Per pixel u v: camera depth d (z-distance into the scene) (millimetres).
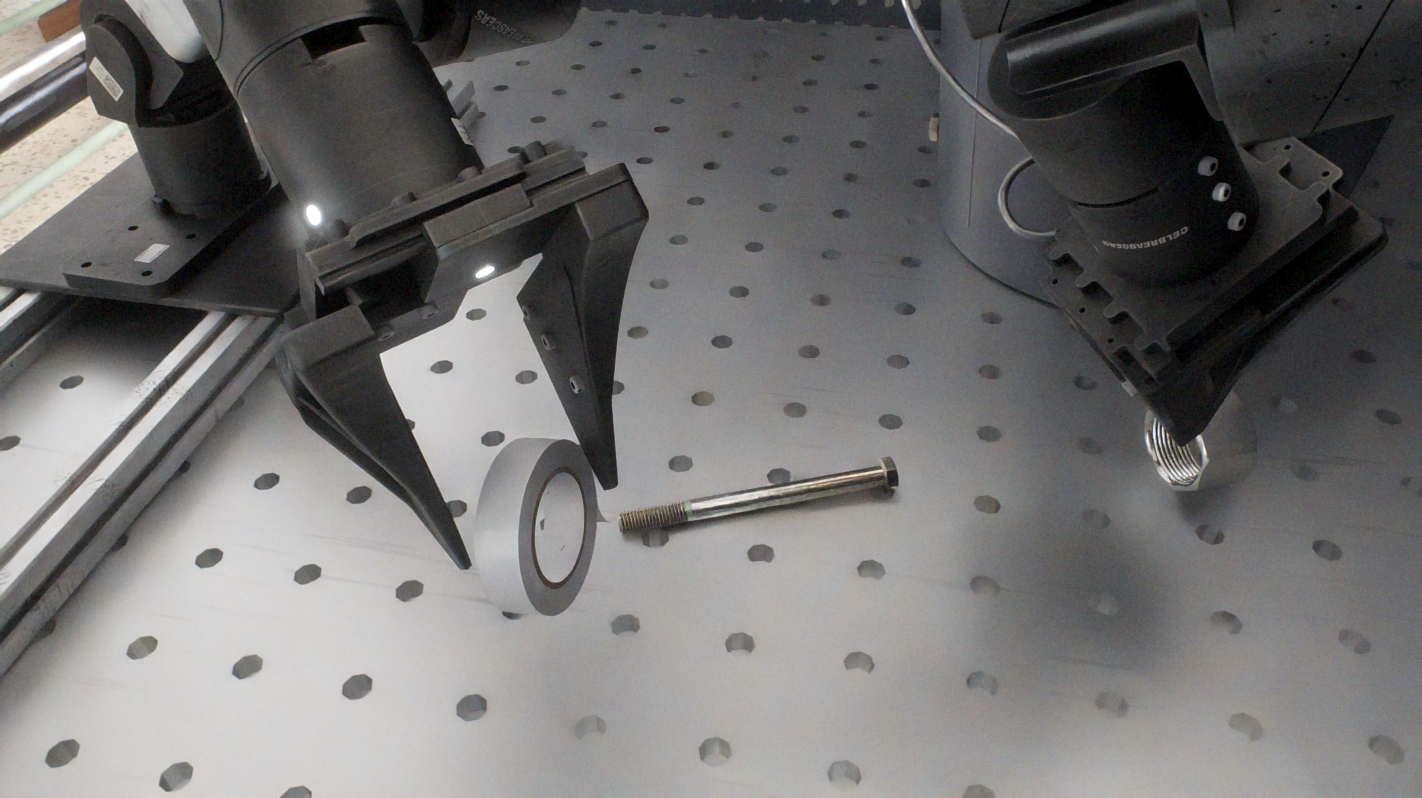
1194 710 414
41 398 577
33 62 2387
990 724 411
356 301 307
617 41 940
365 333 266
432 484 326
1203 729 408
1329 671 426
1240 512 493
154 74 555
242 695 429
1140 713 414
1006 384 567
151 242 610
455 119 318
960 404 556
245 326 572
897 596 460
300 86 295
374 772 402
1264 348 414
